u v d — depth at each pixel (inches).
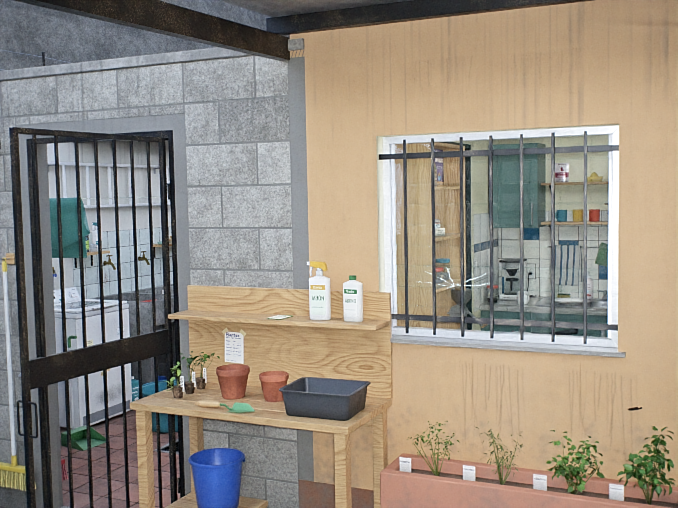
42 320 133.87
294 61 145.59
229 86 151.49
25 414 131.36
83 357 141.35
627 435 126.22
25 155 174.08
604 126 126.91
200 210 156.22
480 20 131.07
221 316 148.64
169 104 157.56
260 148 149.68
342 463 126.63
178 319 160.40
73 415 232.29
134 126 161.45
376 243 141.51
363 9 135.37
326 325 138.61
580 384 128.65
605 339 129.31
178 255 159.28
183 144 156.88
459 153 134.90
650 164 121.95
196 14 119.76
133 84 160.67
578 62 125.21
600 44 123.67
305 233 147.19
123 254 296.64
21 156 174.58
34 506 132.90
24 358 130.63
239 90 150.65
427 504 129.64
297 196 147.33
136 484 197.67
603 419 127.56
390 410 142.72
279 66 146.80
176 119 157.13
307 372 148.09
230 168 152.71
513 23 128.91
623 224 124.19
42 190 178.05
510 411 133.71
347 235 143.72
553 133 127.83
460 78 133.14
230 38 128.15
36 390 177.74
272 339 150.68
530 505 122.63
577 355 128.52
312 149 145.37
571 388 129.29
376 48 138.87
